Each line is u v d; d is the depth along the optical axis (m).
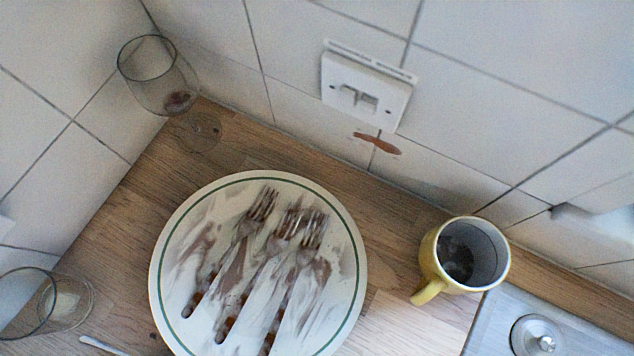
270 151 0.595
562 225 0.409
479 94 0.313
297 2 0.321
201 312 0.492
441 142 0.407
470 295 0.521
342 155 0.573
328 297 0.497
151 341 0.498
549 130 0.310
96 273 0.528
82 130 0.461
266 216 0.540
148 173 0.580
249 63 0.457
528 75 0.270
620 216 0.389
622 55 0.224
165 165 0.585
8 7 0.326
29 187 0.430
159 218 0.556
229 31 0.414
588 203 0.374
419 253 0.492
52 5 0.359
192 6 0.405
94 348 0.495
